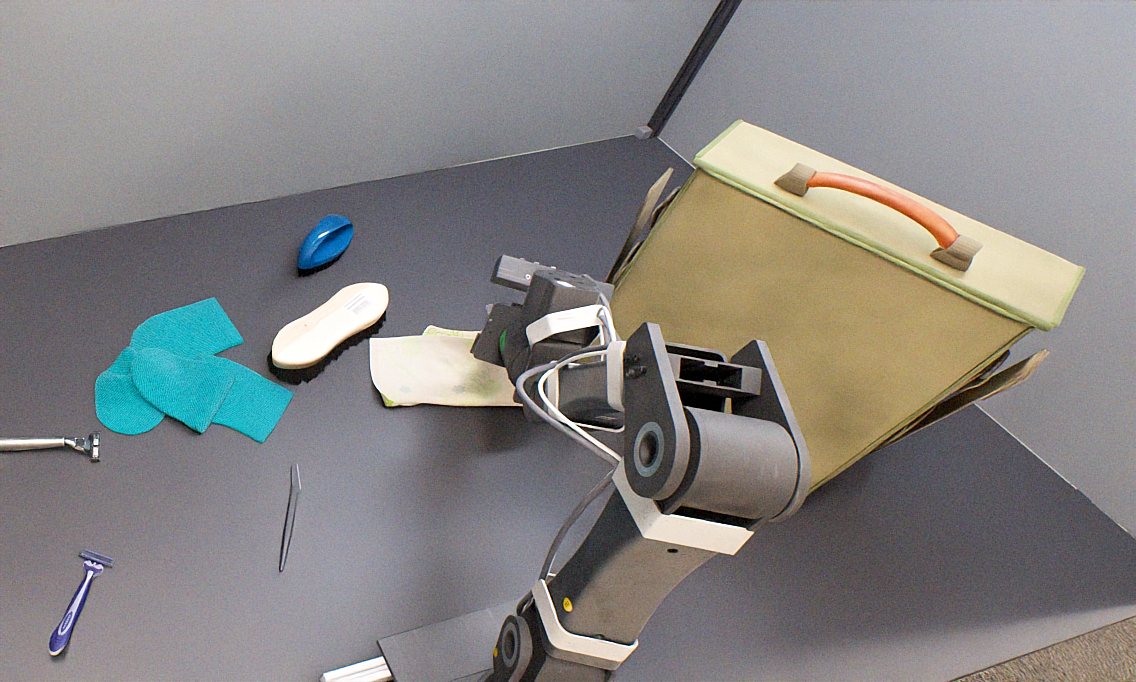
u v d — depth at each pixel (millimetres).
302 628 828
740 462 475
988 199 972
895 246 720
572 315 766
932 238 726
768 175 788
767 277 809
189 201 1253
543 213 1275
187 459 965
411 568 873
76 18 970
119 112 1090
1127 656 1543
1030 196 933
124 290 1155
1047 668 1527
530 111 1307
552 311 776
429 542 894
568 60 1244
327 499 929
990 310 682
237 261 1197
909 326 734
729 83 1267
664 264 886
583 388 647
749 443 479
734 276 833
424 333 1091
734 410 543
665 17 1231
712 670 802
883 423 792
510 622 688
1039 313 666
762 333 839
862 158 1100
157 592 853
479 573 870
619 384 582
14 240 1215
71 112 1070
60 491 934
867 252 731
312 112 1183
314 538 896
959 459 971
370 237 1235
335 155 1263
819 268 768
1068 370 930
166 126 1130
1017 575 871
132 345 1080
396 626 830
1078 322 913
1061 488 944
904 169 1054
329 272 1182
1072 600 853
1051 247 924
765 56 1203
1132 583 866
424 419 1006
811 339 804
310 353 1024
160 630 826
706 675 799
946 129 1000
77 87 1043
